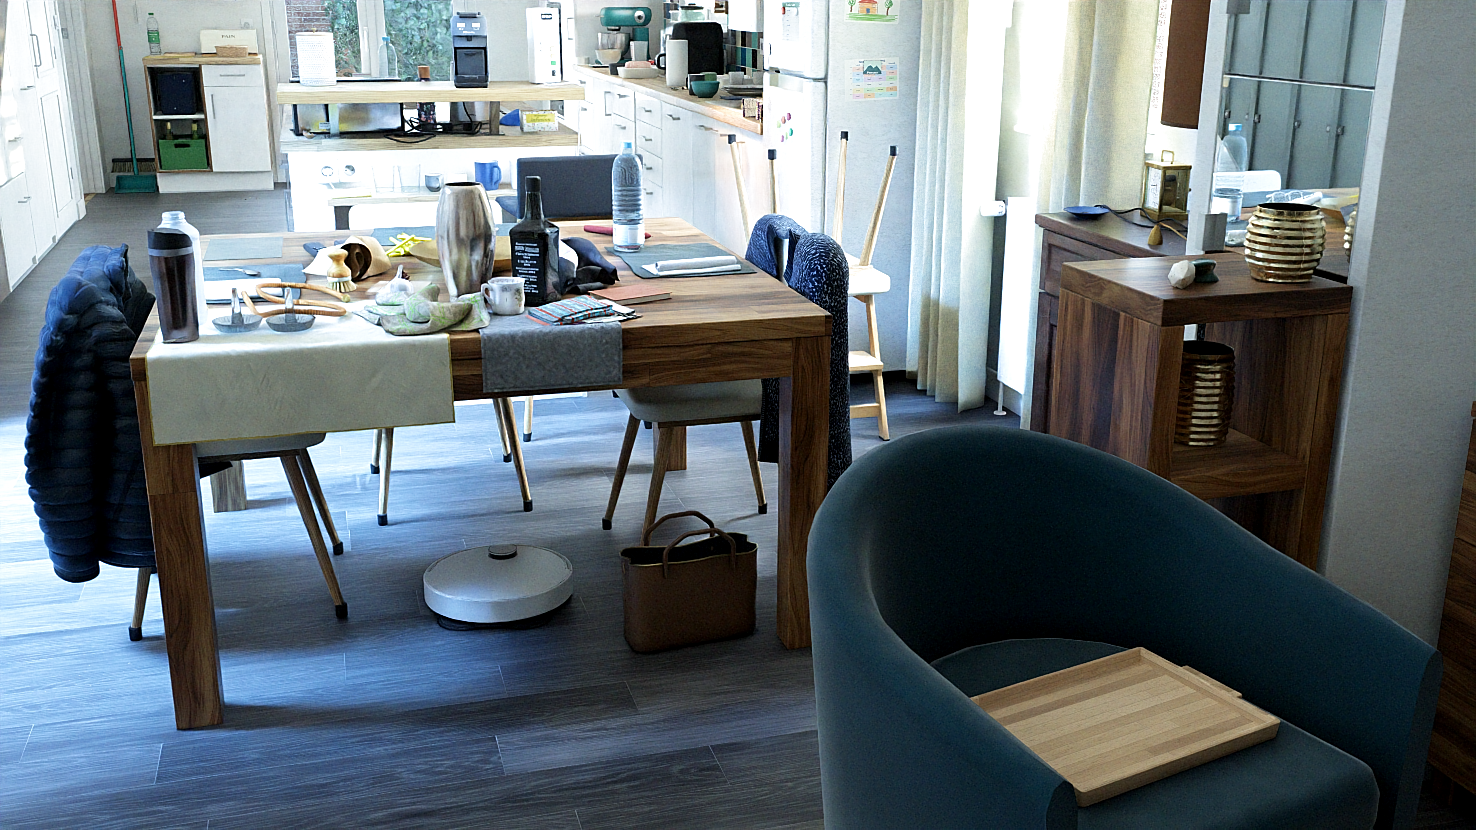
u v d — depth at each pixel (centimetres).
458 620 329.4
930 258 498.6
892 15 490.3
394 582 352.8
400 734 281.9
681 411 339.6
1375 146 229.5
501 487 419.0
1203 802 179.7
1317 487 243.4
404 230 393.7
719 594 317.5
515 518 395.0
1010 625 229.1
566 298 311.7
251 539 379.5
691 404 340.0
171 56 969.1
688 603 314.6
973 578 225.3
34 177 751.8
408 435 466.5
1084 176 389.5
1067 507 225.5
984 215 469.6
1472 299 241.1
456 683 302.3
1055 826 158.7
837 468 345.6
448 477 427.3
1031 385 431.7
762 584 352.5
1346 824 184.8
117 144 1007.3
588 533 384.5
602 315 289.6
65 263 742.3
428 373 276.8
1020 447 224.5
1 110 687.2
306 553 370.4
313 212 490.2
